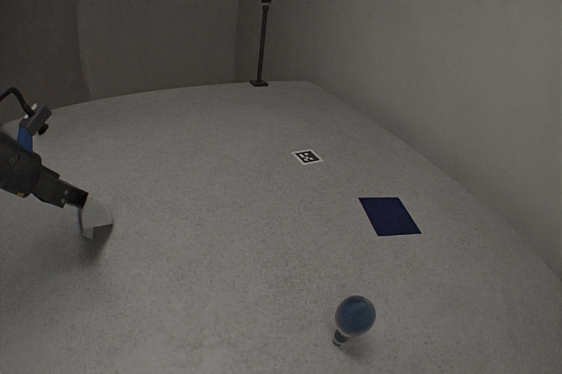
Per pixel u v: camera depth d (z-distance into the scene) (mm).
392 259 437
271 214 491
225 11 1896
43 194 231
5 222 368
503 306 366
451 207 573
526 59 463
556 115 431
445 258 448
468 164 699
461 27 598
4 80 1381
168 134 678
